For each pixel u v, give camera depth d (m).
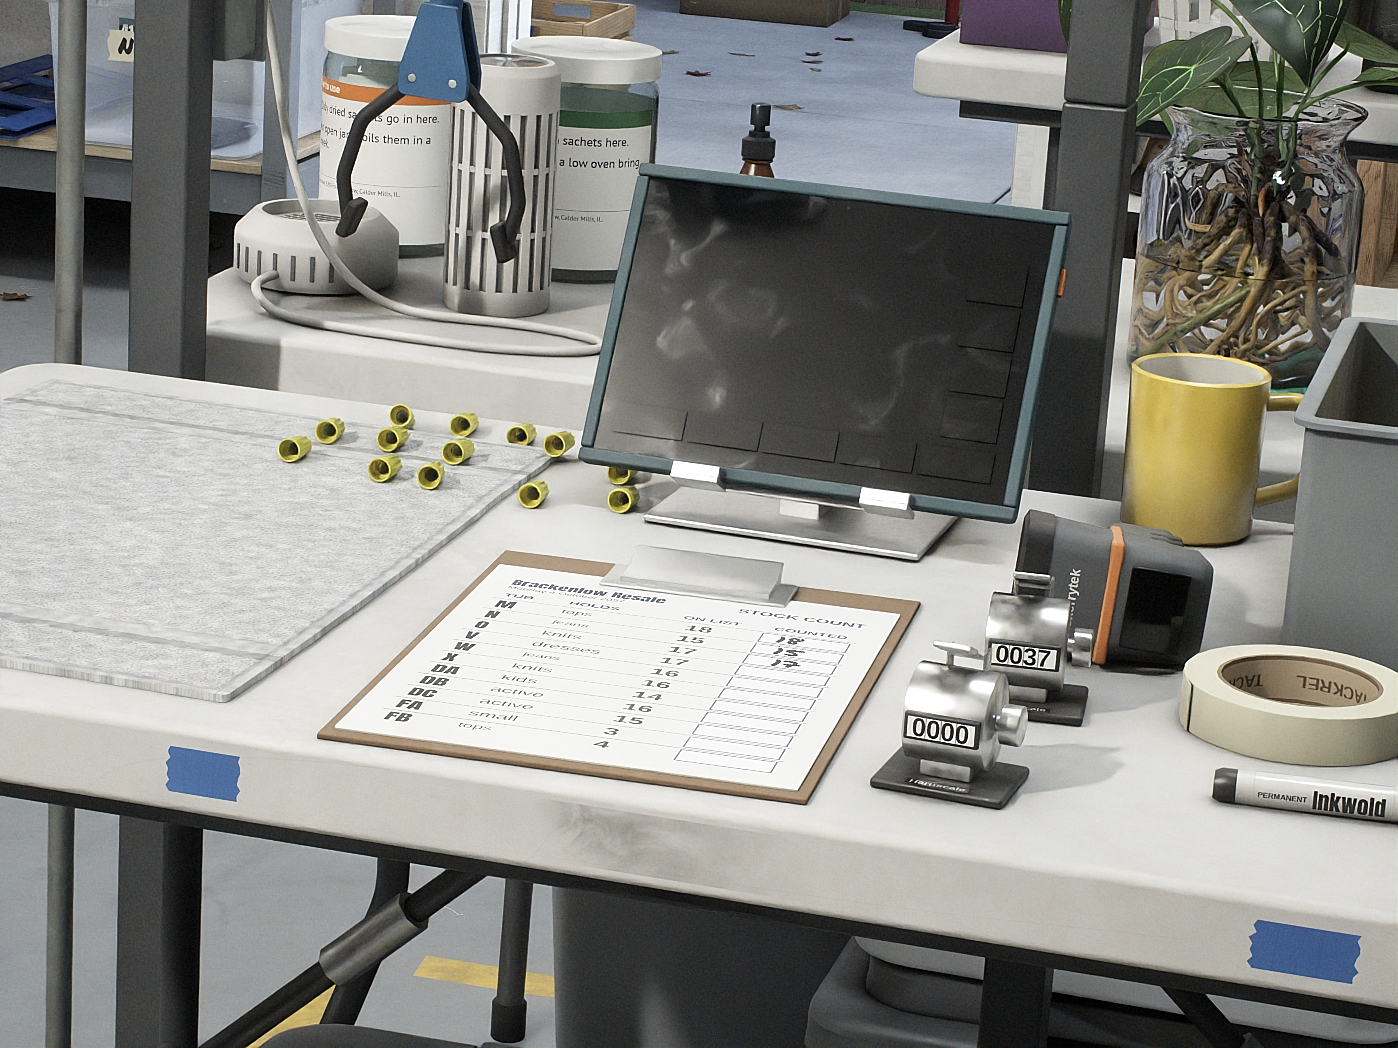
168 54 2.249
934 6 9.682
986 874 1.525
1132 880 1.509
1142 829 1.561
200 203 2.292
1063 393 2.145
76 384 2.193
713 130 7.728
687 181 2.035
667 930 2.813
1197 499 1.998
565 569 1.879
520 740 1.610
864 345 1.985
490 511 1.989
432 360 2.340
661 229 2.031
